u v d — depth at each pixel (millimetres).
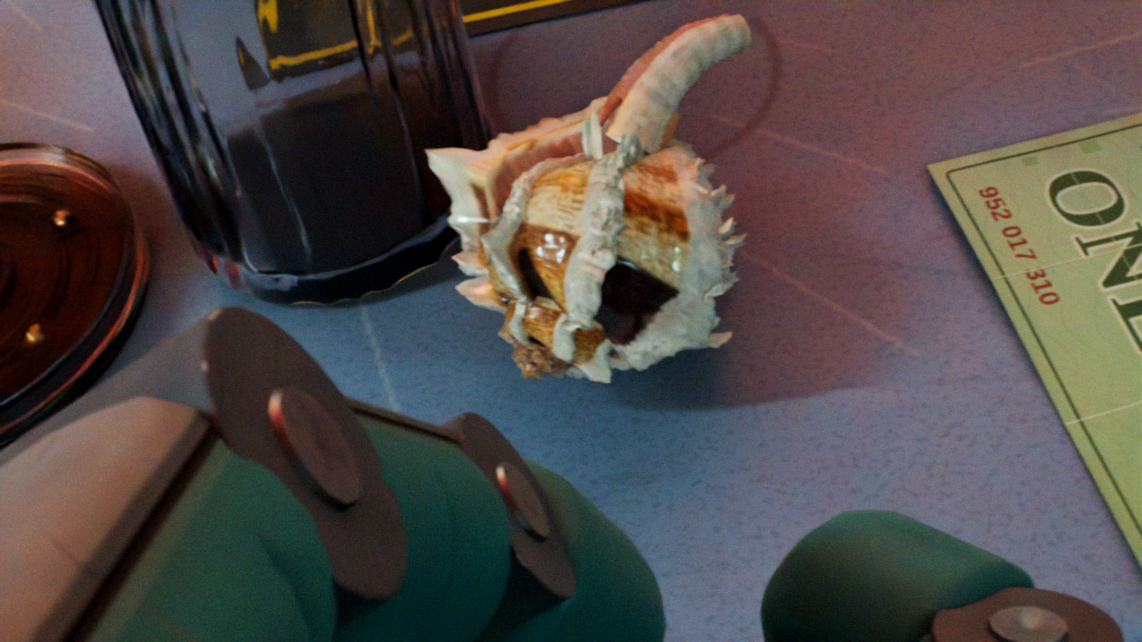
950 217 308
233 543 54
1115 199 303
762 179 323
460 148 288
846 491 265
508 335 268
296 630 55
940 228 306
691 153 282
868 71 343
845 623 115
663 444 278
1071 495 257
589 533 106
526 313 261
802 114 336
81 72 389
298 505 61
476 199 287
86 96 381
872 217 311
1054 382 273
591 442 281
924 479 264
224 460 59
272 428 65
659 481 272
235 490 57
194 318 318
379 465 76
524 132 293
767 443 275
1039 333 281
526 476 105
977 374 278
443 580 81
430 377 297
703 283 258
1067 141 316
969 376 278
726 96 344
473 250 283
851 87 340
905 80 340
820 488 266
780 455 272
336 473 68
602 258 247
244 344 67
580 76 356
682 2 371
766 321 295
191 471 56
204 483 56
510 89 357
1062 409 269
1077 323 282
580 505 107
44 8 415
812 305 296
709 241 257
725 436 277
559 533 105
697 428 279
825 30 356
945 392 277
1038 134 321
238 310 69
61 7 414
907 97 335
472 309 308
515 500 97
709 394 285
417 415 291
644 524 266
